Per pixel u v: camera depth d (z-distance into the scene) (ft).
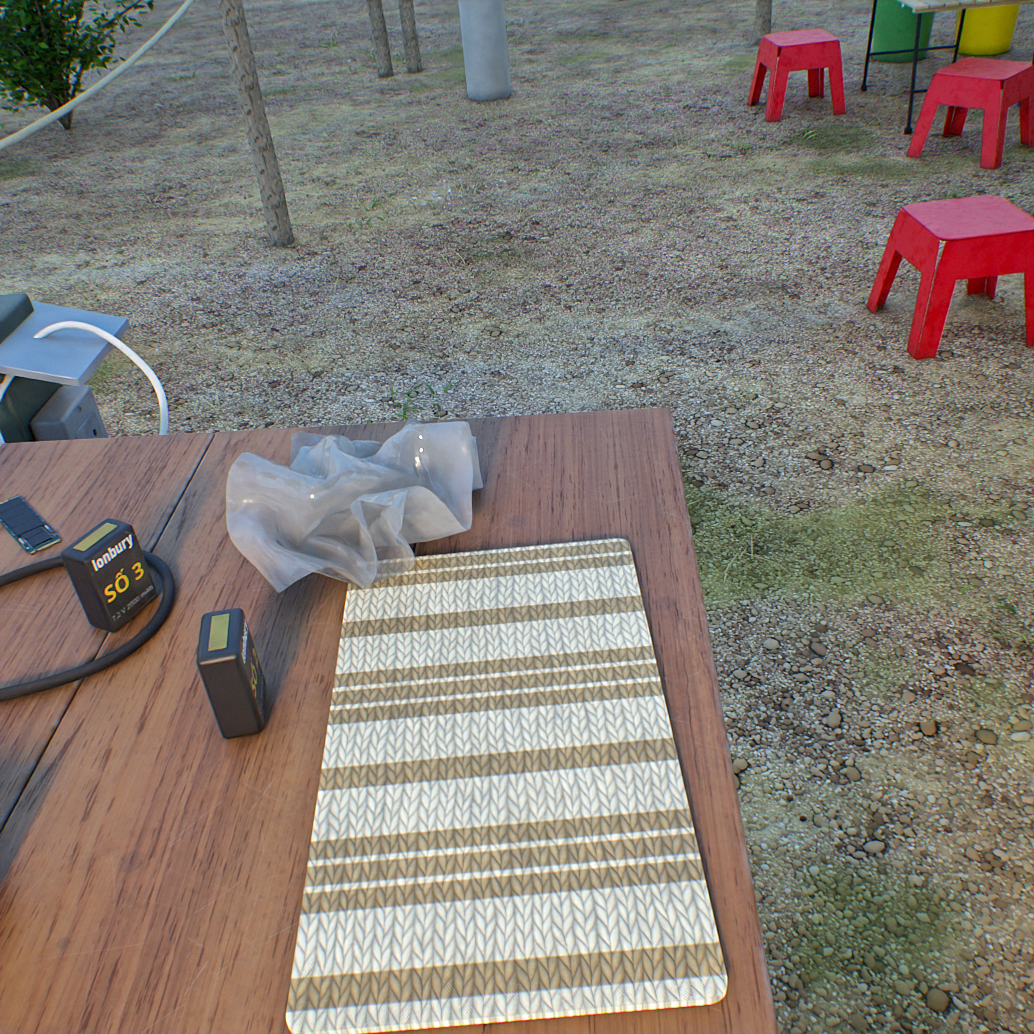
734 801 1.484
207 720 1.711
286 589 1.983
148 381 8.695
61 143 15.832
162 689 1.782
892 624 5.476
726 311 8.839
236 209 12.367
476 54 15.383
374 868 1.424
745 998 1.243
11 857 1.513
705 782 1.516
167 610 1.938
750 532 6.246
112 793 1.598
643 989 1.247
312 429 2.492
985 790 4.551
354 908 1.375
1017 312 8.343
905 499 6.384
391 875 1.412
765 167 11.936
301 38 21.533
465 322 9.121
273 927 1.379
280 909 1.401
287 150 14.365
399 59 18.865
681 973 1.260
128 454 2.471
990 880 4.189
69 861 1.498
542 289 9.576
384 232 11.241
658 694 1.649
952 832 4.391
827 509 6.370
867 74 15.027
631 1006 1.235
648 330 8.666
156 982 1.328
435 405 7.911
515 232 10.886
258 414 8.041
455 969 1.290
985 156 11.203
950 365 7.723
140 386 8.630
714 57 16.786
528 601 1.867
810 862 4.331
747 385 7.743
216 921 1.395
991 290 8.563
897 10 15.036
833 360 7.948
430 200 12.010
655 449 2.283
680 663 1.724
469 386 8.119
